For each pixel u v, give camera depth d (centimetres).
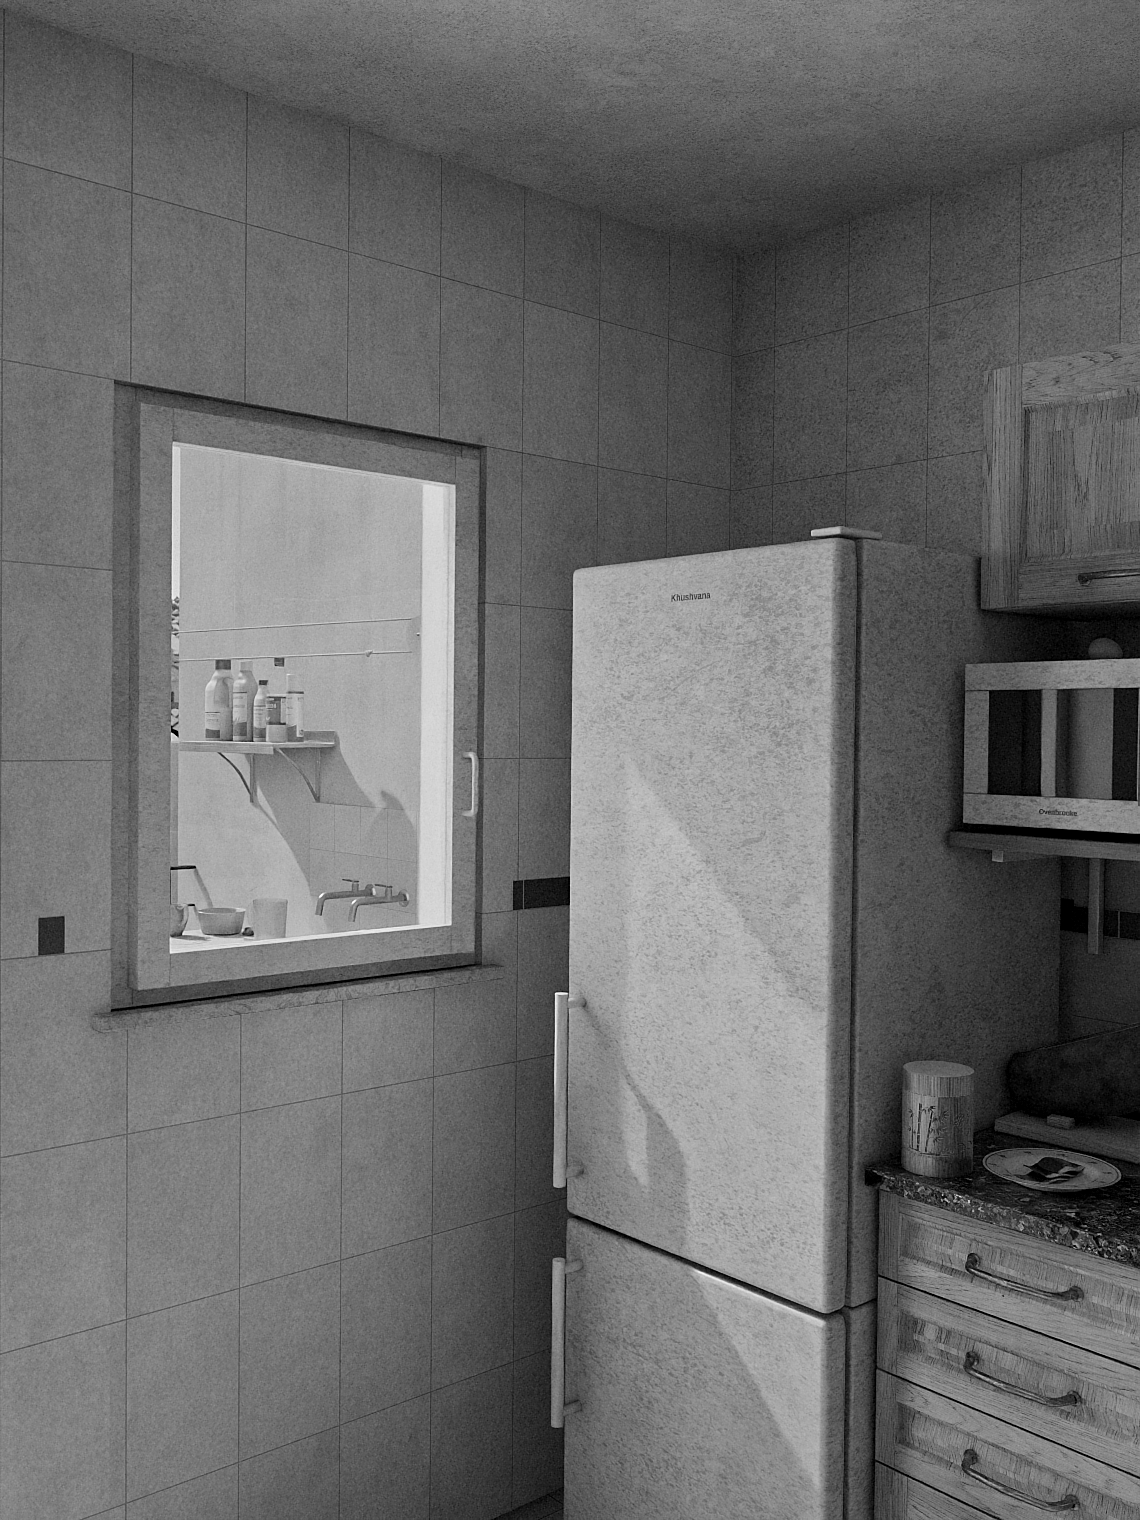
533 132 250.6
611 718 244.5
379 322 254.0
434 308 261.9
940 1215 207.3
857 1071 213.4
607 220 290.0
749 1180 220.9
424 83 232.0
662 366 301.3
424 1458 265.9
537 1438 284.4
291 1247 246.0
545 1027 283.5
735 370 316.5
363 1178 255.6
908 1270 211.5
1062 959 256.9
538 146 256.6
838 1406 211.9
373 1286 257.5
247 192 236.2
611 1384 245.2
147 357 225.2
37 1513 217.3
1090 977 252.0
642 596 238.5
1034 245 260.5
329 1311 251.4
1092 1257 189.3
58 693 216.9
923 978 224.0
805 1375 212.6
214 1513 237.2
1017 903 241.8
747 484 313.9
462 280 266.0
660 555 302.1
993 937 237.1
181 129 228.2
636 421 296.6
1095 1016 251.3
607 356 290.8
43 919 216.0
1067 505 218.8
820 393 298.4
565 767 285.6
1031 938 245.0
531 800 279.8
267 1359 243.3
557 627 283.4
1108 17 208.2
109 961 223.2
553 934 284.4
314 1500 250.1
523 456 276.6
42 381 214.3
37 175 213.1
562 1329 247.4
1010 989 240.9
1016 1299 197.9
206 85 230.9
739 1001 222.4
